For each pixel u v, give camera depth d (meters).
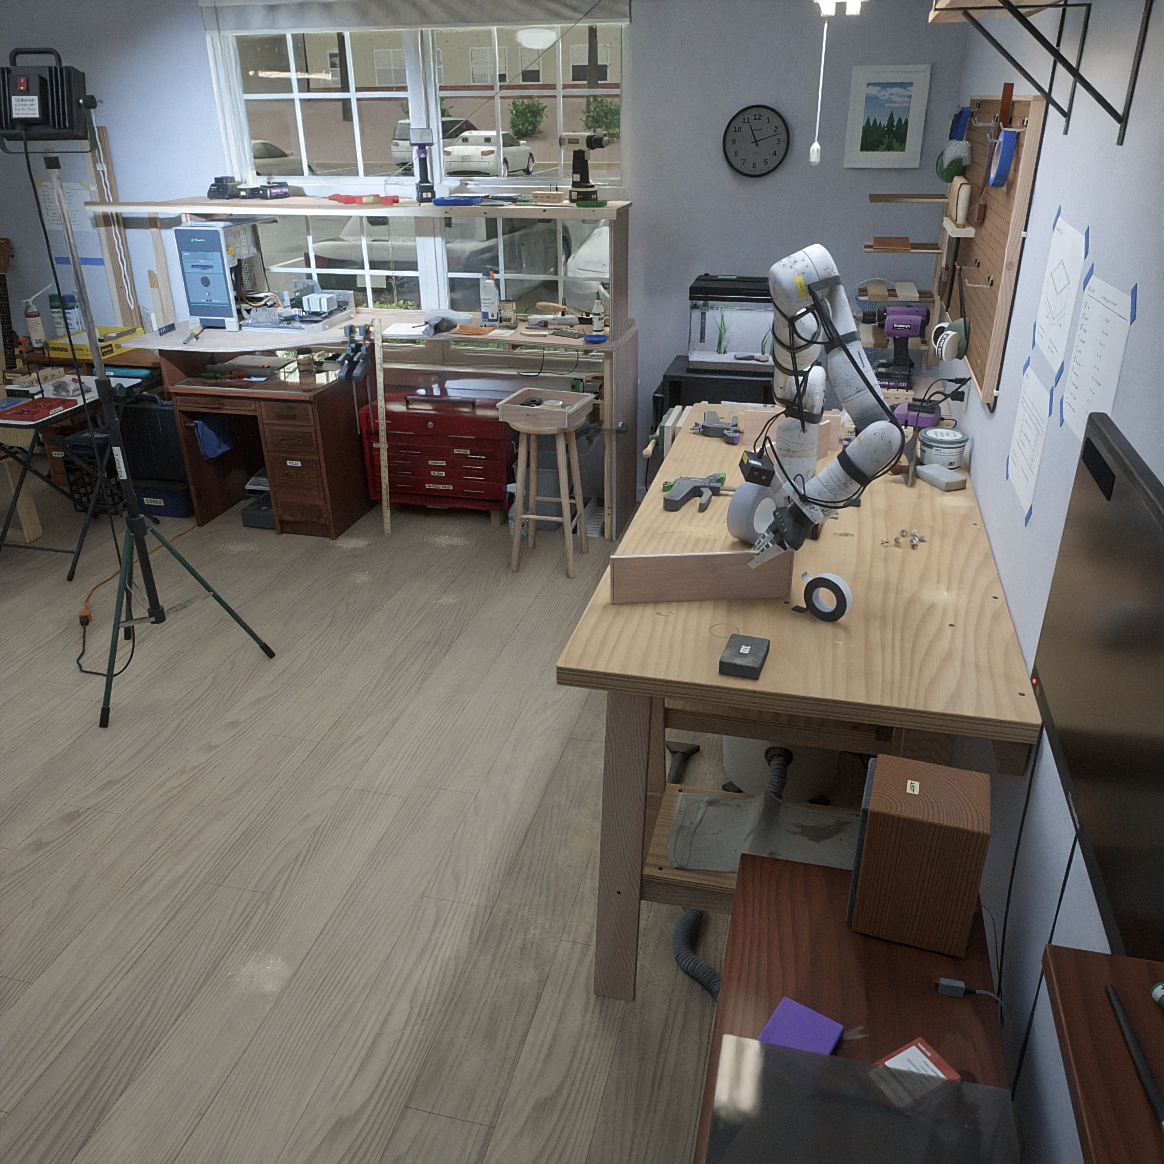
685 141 3.907
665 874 1.975
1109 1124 0.588
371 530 4.337
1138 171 1.267
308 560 4.061
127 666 3.310
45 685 3.207
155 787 2.722
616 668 1.619
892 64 3.625
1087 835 0.923
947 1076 1.231
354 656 3.354
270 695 3.139
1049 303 1.711
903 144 3.712
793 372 1.939
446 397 4.424
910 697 1.532
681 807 2.153
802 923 1.485
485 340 3.998
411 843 2.506
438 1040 1.980
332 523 4.209
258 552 4.138
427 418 4.195
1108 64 1.475
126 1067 1.932
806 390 2.056
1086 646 0.985
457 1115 1.833
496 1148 1.774
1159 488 0.856
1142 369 1.171
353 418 4.301
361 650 3.390
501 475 4.268
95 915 2.295
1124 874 0.811
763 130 3.803
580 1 3.776
